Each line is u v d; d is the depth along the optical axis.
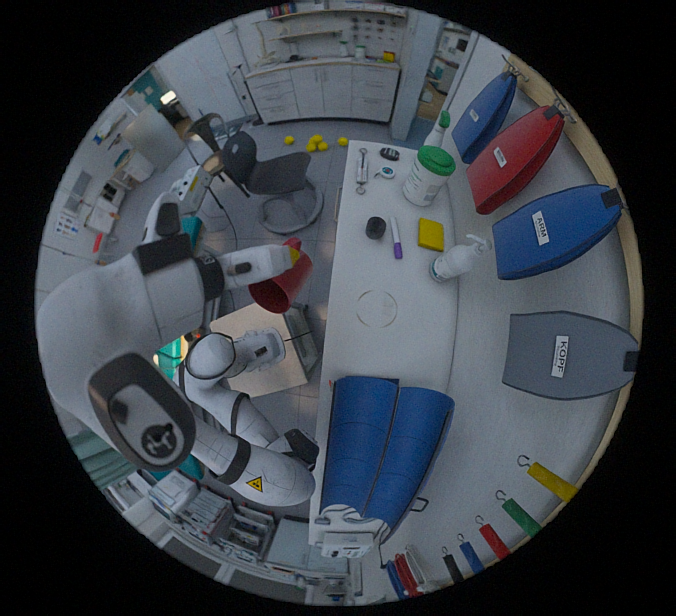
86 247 1.030
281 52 0.568
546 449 0.090
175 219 0.104
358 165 0.544
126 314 0.067
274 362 0.718
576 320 0.089
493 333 0.335
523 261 0.188
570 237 0.091
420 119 1.579
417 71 0.566
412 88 0.785
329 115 1.446
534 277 0.218
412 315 0.509
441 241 0.506
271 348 0.671
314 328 1.367
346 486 0.449
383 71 0.729
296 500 0.182
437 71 1.212
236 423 0.352
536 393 0.130
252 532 0.856
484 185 0.258
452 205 0.537
